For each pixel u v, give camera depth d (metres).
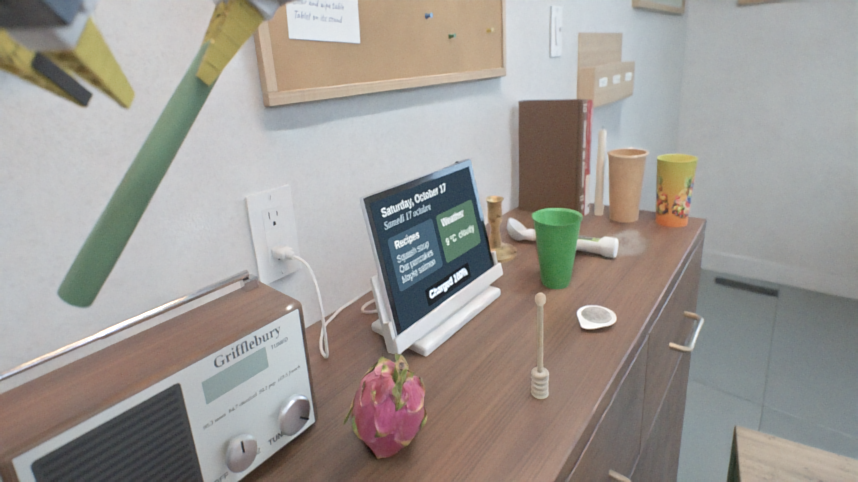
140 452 0.349
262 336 0.420
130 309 0.503
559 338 0.612
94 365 0.372
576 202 1.039
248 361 0.412
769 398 1.698
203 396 0.383
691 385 1.795
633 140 1.961
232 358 0.399
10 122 0.407
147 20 0.480
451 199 0.694
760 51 2.308
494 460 0.433
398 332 0.586
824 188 2.266
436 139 0.891
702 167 2.608
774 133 2.348
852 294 2.280
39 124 0.423
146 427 0.350
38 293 0.438
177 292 0.540
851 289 2.278
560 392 0.514
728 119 2.469
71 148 0.444
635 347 0.598
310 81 0.633
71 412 0.319
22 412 0.323
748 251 2.552
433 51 0.831
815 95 2.206
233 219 0.584
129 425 0.340
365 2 0.692
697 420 1.626
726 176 2.538
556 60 1.266
